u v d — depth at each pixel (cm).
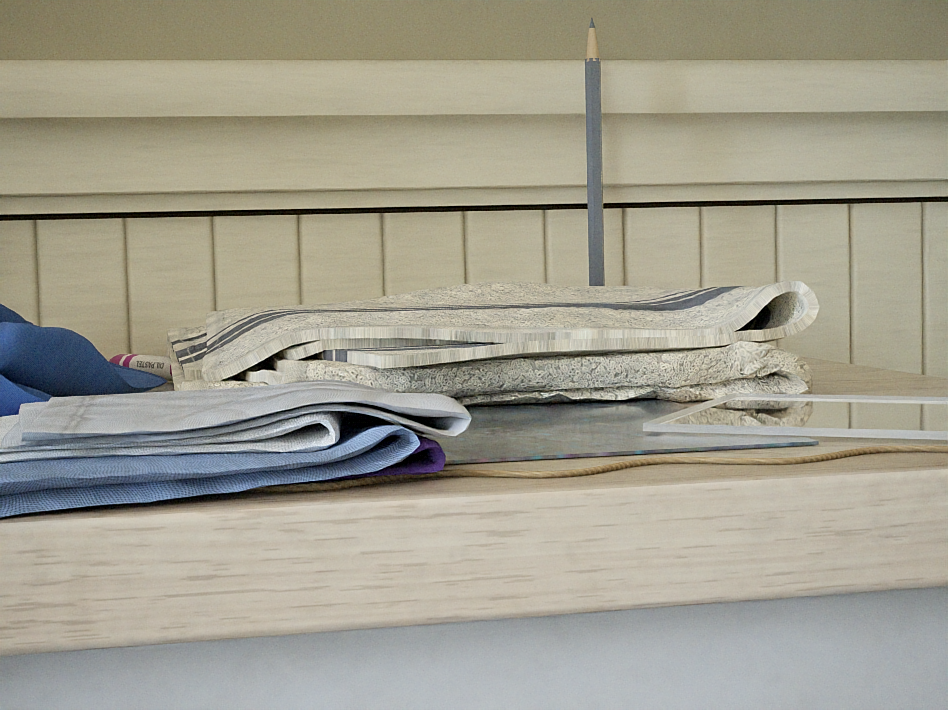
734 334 61.3
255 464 40.1
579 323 64.7
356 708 42.2
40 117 80.3
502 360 59.0
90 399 47.3
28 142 81.6
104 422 41.6
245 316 70.2
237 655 41.5
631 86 86.5
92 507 39.6
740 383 61.0
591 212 83.3
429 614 40.3
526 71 85.5
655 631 43.8
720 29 90.2
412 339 63.3
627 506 41.2
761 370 60.6
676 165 88.7
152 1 83.7
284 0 85.1
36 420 42.3
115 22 83.4
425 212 87.4
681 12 89.7
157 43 83.9
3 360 58.5
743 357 60.6
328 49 85.8
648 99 86.7
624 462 44.0
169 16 83.9
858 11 91.9
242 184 83.8
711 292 68.2
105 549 38.6
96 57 83.3
